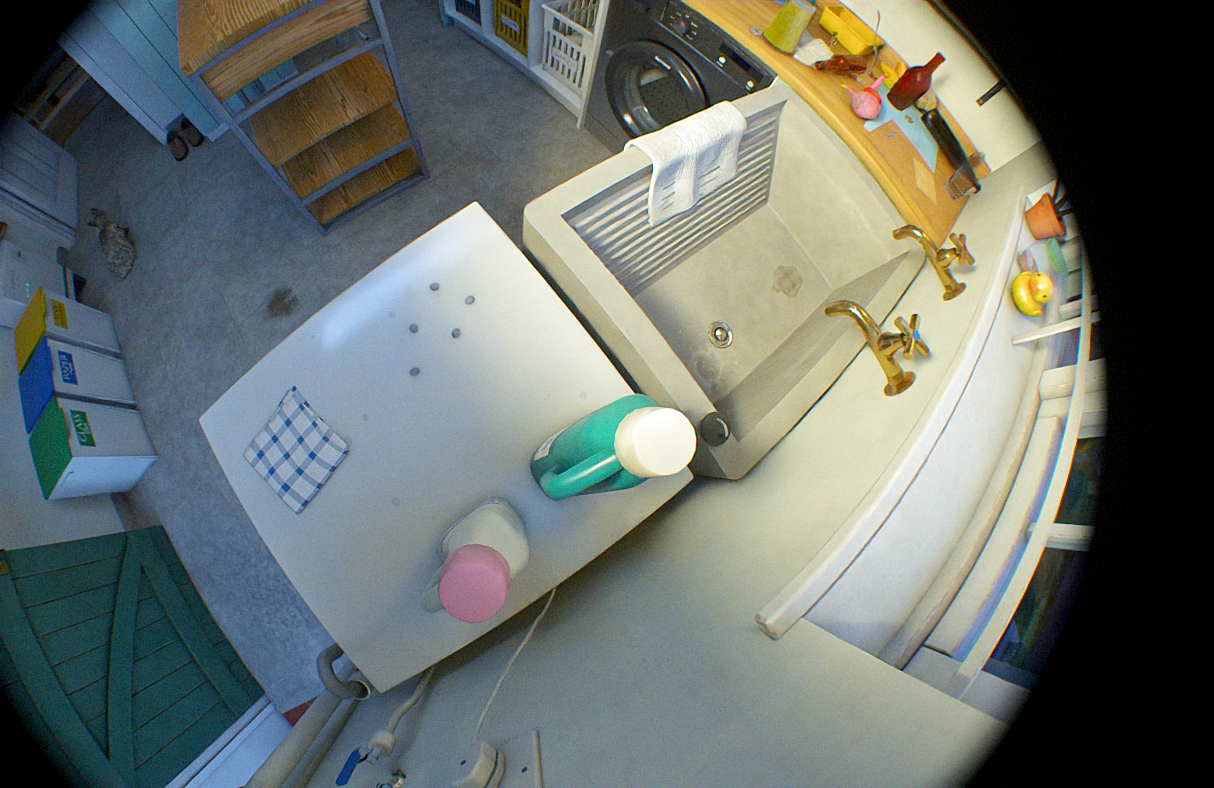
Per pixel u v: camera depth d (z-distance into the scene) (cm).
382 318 60.2
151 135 160.4
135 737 63.1
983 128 49.0
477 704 46.1
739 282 89.4
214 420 58.5
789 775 13.9
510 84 159.5
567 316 60.4
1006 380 27.3
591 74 123.9
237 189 154.0
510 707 41.2
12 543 66.4
